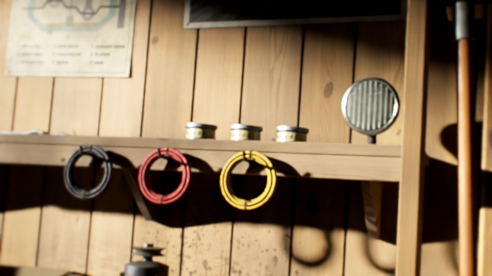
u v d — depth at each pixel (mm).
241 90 1715
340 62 1640
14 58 1938
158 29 1805
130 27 1830
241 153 1420
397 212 1558
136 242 1756
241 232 1670
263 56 1704
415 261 897
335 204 1605
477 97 1532
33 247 1852
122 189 1785
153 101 1786
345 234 1595
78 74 1865
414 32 931
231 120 1712
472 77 928
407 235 904
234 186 1691
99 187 1510
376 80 1446
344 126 1619
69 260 1813
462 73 927
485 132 1383
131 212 1770
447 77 1556
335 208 1604
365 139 1599
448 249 1513
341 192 1604
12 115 1922
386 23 1615
